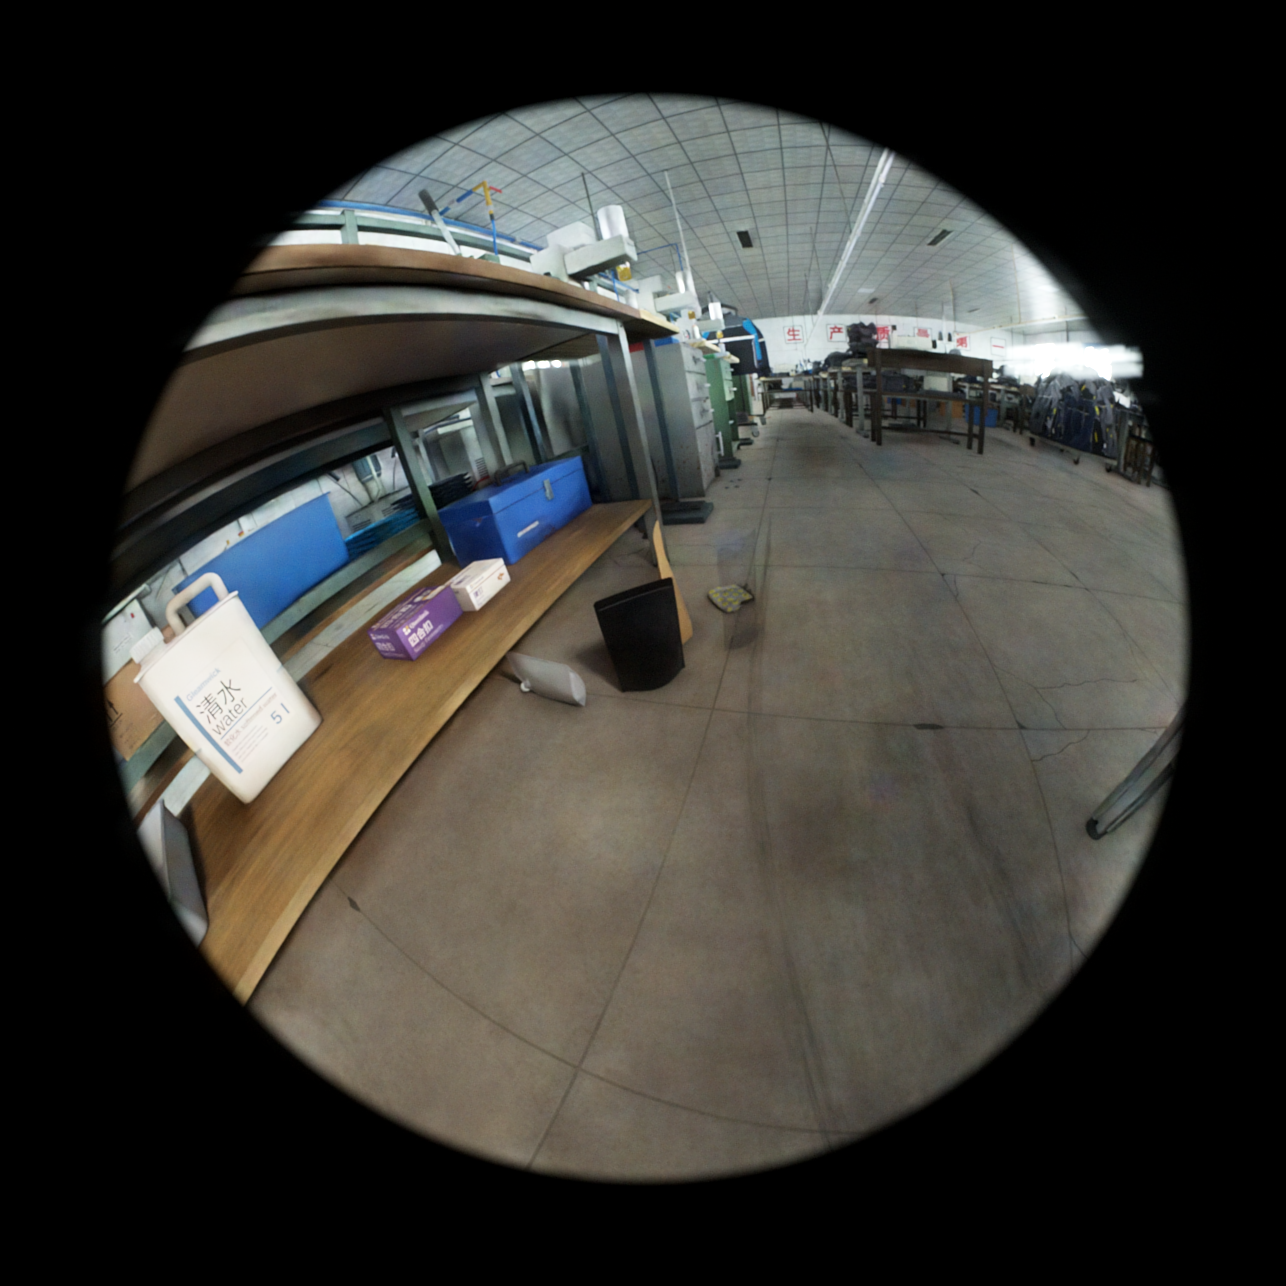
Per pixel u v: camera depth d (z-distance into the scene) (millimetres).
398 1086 171
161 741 314
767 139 1667
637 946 339
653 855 435
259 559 721
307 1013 219
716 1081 197
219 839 251
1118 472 1614
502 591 664
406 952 333
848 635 705
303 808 299
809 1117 141
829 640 706
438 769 616
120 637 795
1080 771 309
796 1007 247
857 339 2335
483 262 304
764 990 271
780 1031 229
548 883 420
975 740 434
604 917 374
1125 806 183
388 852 472
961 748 433
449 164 1469
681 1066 217
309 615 869
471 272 295
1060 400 1774
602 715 665
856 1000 232
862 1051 184
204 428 253
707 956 317
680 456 1615
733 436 2743
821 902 336
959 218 2241
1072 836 251
